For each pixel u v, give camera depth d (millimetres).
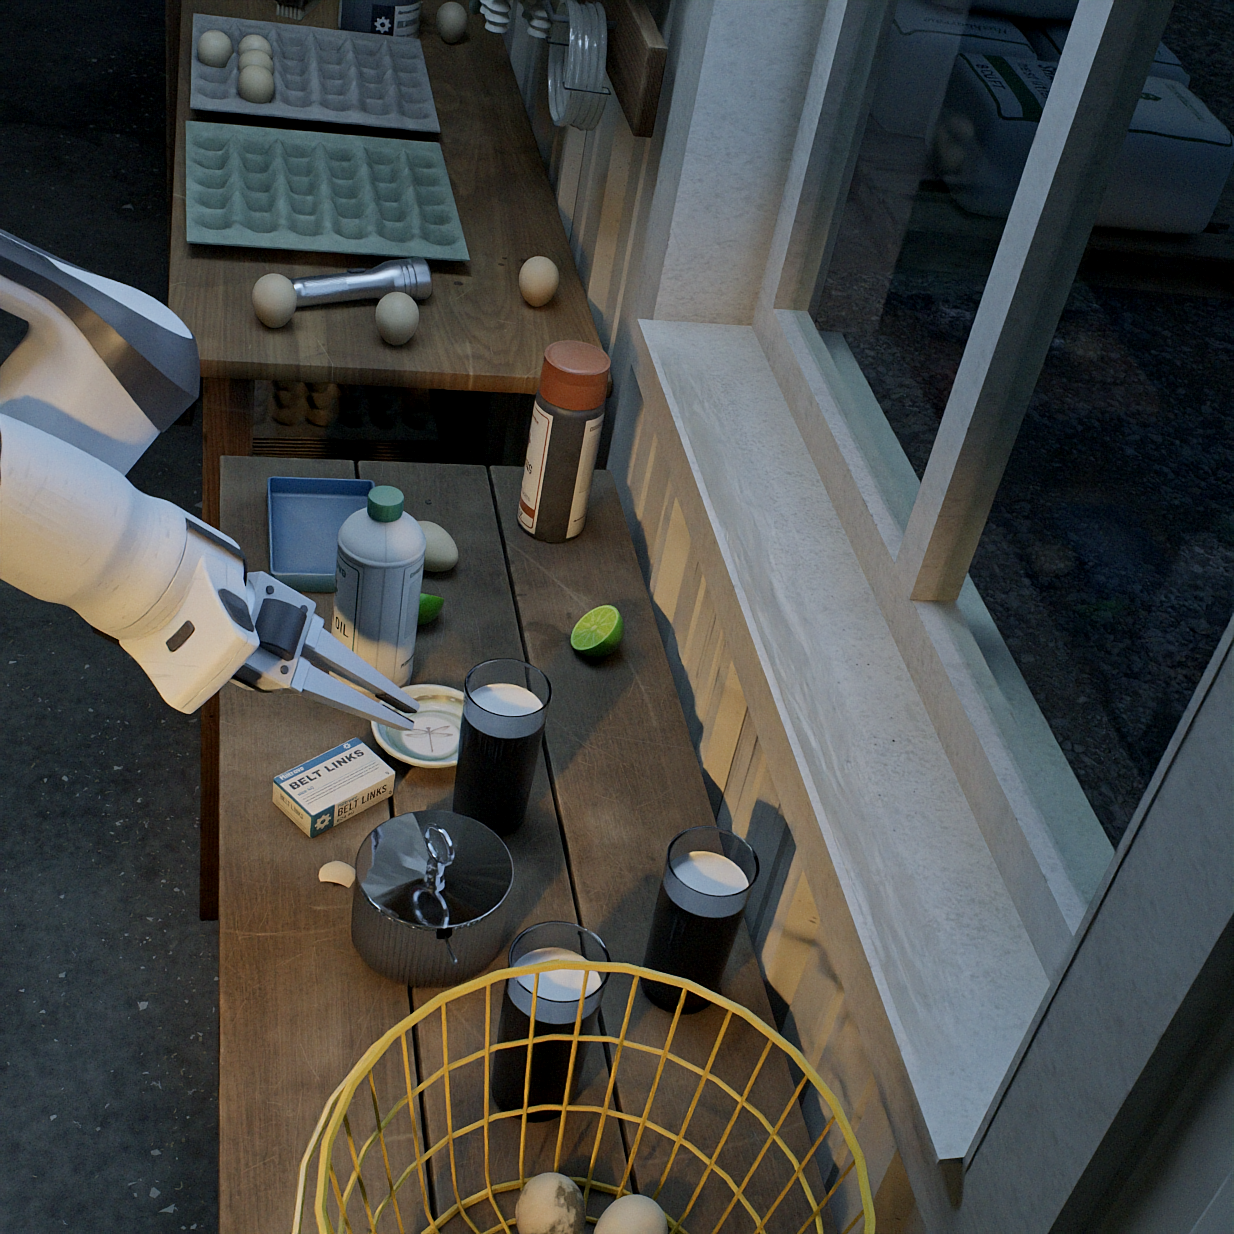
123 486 974
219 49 2088
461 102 2227
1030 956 1055
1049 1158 836
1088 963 801
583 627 1511
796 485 1422
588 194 1982
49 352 992
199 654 984
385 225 1870
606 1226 1030
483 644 1494
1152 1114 783
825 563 1341
